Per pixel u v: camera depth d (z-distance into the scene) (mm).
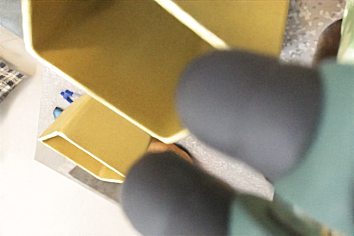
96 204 1148
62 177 1120
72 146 324
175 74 168
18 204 1032
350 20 84
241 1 92
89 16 156
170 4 78
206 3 84
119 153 268
